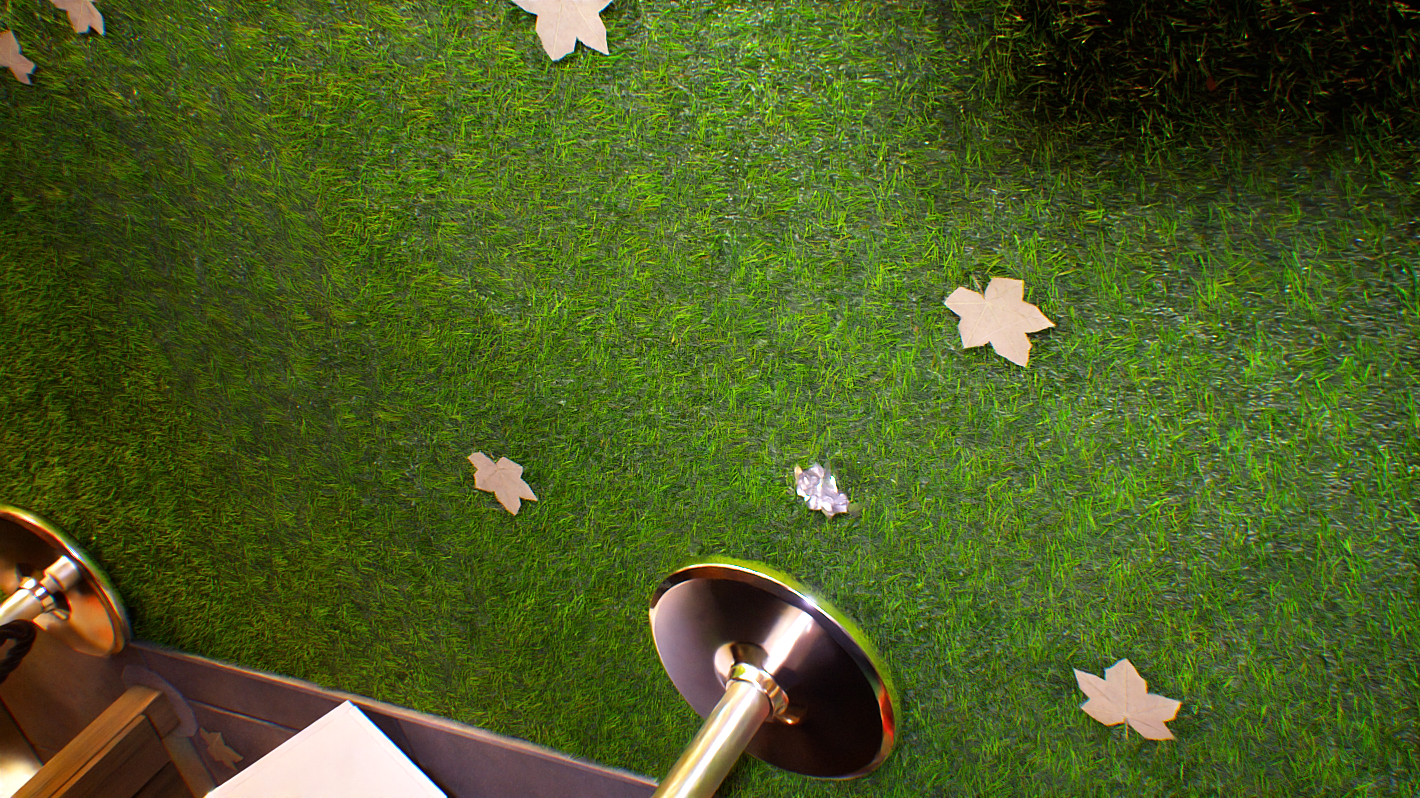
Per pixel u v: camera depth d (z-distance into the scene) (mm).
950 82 1270
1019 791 1736
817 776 1846
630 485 1789
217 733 2759
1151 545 1438
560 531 1911
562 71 1482
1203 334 1283
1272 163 1170
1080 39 1187
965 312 1373
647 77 1426
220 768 2846
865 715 1730
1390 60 1088
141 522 2479
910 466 1539
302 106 1708
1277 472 1316
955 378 1445
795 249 1457
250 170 1820
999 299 1346
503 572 2030
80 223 2072
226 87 1756
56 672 2980
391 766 2329
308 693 2498
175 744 2888
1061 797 1705
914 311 1425
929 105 1284
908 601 1654
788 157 1396
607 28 1414
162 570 2538
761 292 1510
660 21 1388
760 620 1729
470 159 1602
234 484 2246
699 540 1780
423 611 2180
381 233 1762
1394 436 1243
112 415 2313
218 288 1995
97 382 2293
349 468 2080
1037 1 1193
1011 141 1272
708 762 1682
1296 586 1381
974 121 1279
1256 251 1218
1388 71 1080
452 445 1919
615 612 1944
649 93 1441
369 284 1806
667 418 1683
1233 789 1559
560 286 1657
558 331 1700
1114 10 1166
